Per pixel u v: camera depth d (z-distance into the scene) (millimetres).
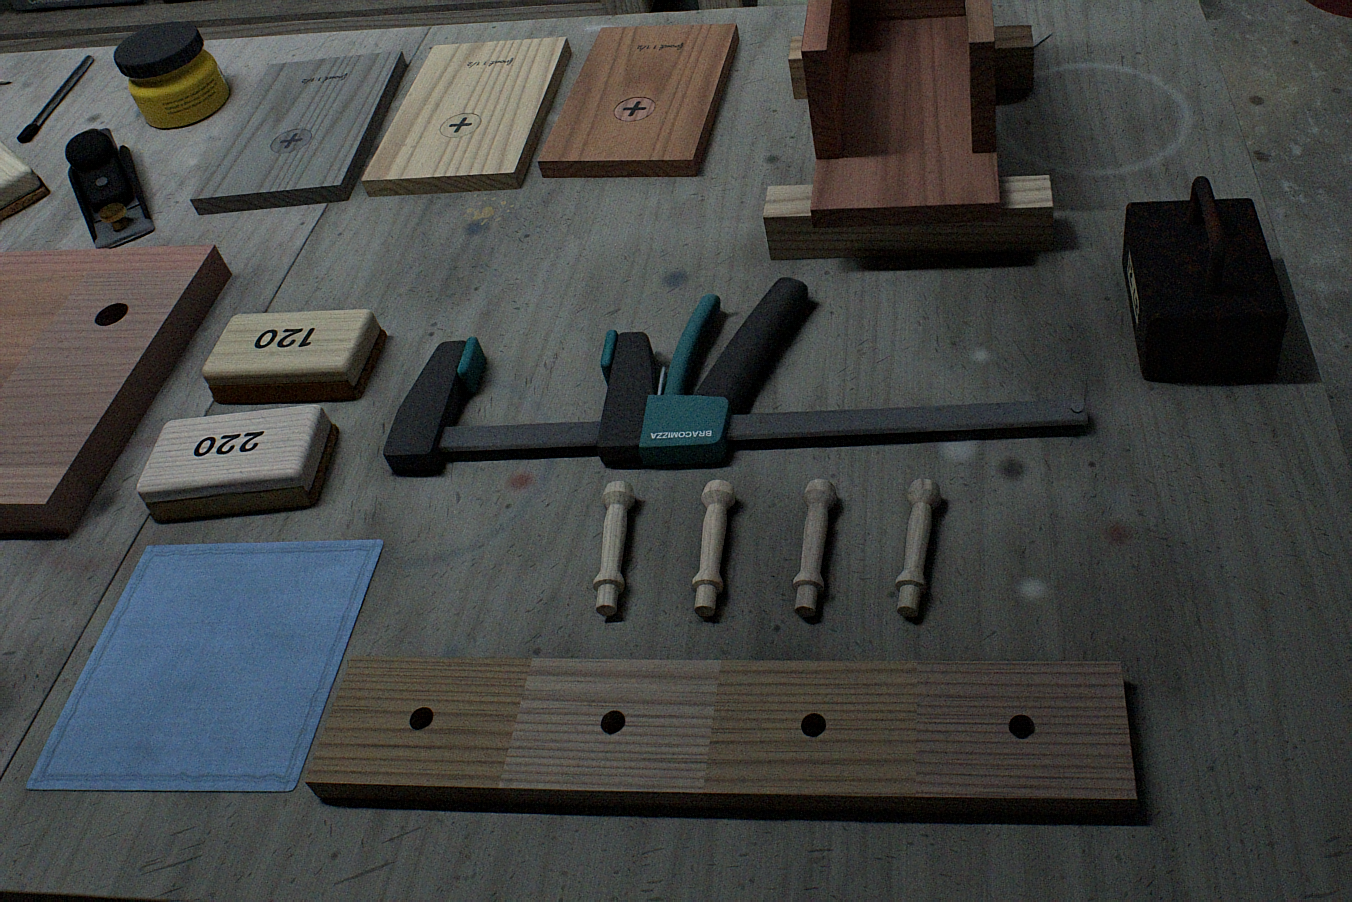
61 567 792
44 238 1076
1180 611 691
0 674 734
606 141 1068
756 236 979
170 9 2794
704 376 868
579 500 794
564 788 628
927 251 939
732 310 916
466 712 666
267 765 672
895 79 1016
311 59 1269
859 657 689
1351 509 730
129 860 638
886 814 620
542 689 672
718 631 711
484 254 996
